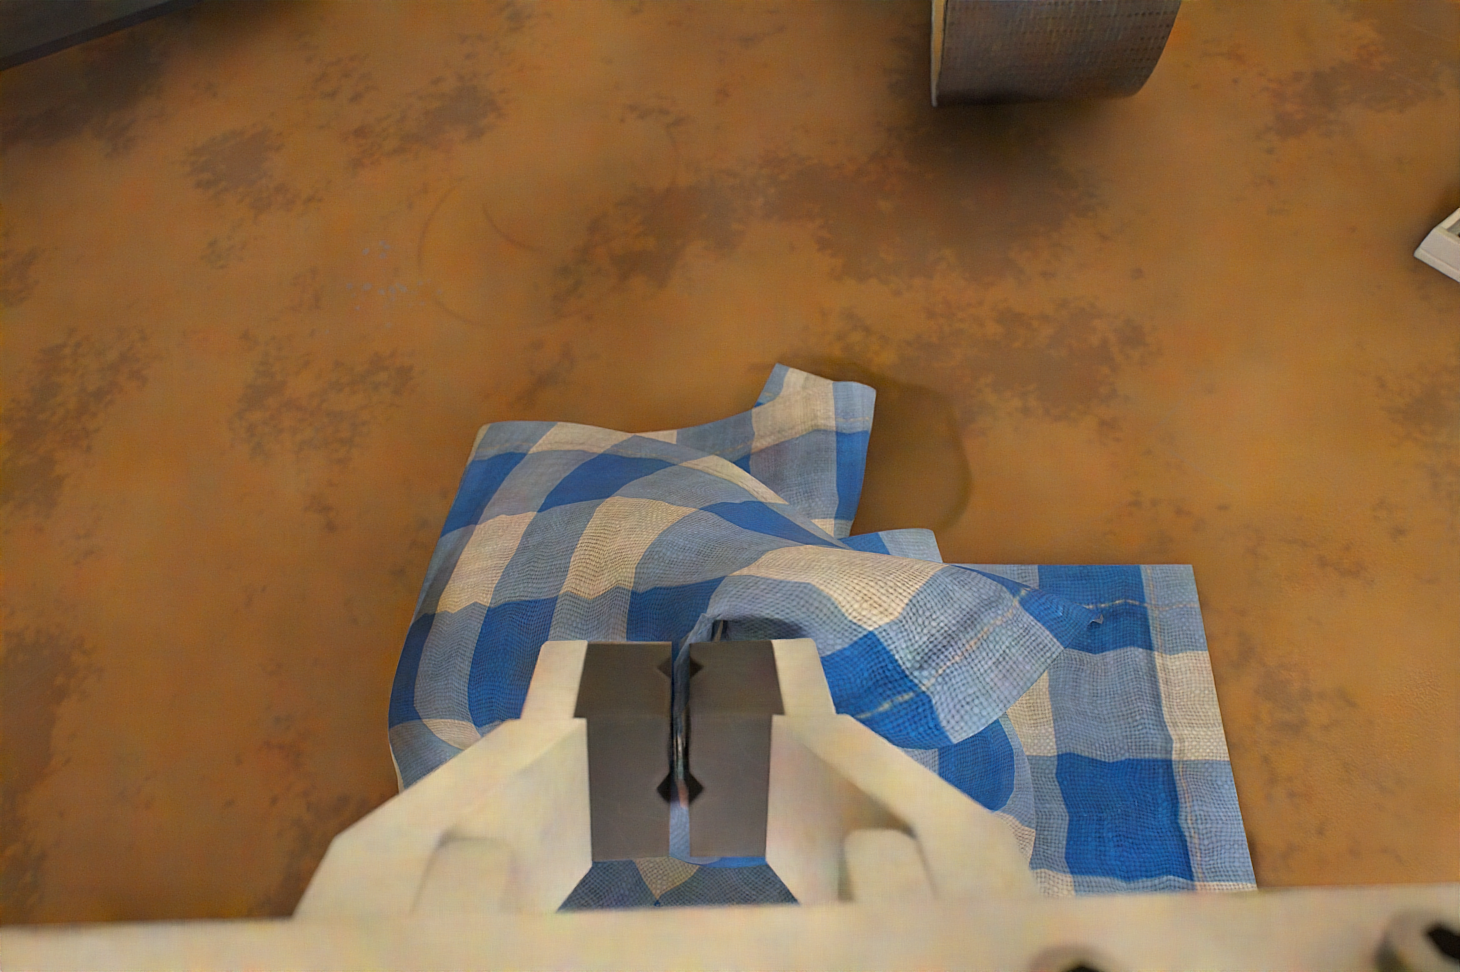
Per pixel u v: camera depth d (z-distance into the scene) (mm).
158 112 297
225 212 268
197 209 271
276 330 242
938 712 101
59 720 197
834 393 188
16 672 204
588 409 214
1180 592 172
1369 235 204
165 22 323
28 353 253
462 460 213
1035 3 181
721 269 228
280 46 305
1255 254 206
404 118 276
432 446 216
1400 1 236
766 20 272
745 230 233
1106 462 188
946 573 108
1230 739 159
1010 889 62
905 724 102
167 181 280
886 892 61
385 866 62
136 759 190
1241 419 188
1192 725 160
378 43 297
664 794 87
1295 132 221
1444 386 184
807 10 271
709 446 200
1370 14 235
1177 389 193
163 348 246
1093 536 181
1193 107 230
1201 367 195
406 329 235
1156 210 216
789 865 85
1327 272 201
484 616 146
